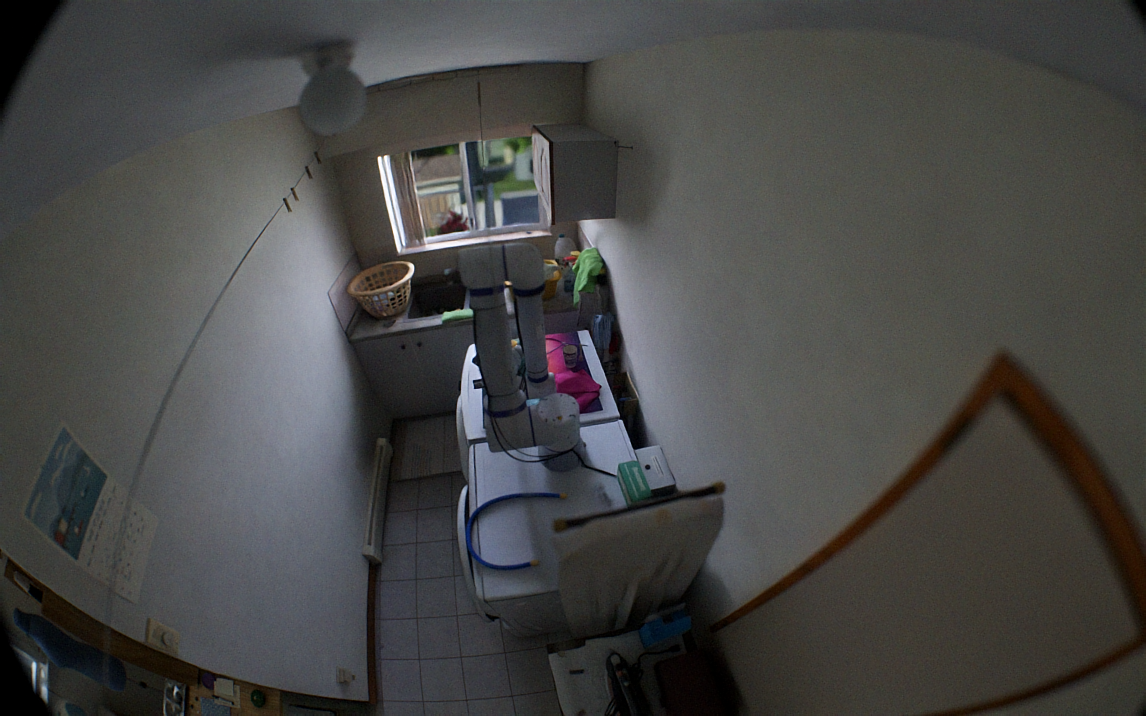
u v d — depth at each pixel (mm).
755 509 894
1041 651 135
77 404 299
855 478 551
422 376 2566
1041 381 224
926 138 312
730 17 469
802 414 689
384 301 2349
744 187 750
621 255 1764
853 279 513
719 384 1025
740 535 979
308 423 1565
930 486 366
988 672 199
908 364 429
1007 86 168
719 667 1147
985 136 228
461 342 2465
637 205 1436
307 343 1651
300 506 1336
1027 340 240
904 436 444
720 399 1030
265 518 1061
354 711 1207
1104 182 98
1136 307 92
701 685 928
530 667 1576
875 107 371
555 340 2101
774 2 331
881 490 490
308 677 914
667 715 909
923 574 359
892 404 465
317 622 1154
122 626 242
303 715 915
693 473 1281
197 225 795
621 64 1276
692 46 772
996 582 237
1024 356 246
